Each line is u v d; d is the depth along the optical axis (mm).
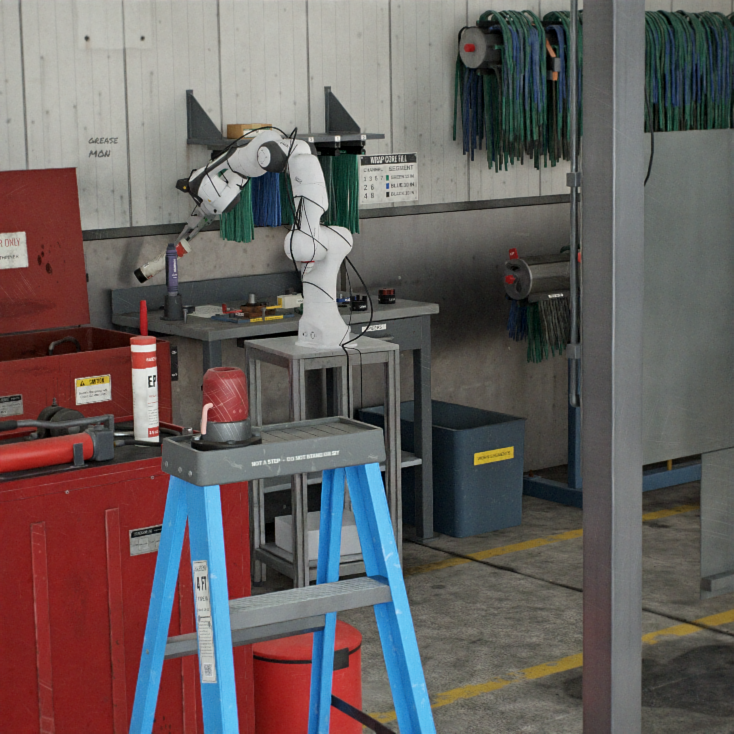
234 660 4044
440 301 7756
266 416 7267
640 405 4326
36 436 4015
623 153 4198
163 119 6826
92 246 6702
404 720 3252
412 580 6477
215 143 6746
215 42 6928
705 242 4554
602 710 4410
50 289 6509
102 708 3848
